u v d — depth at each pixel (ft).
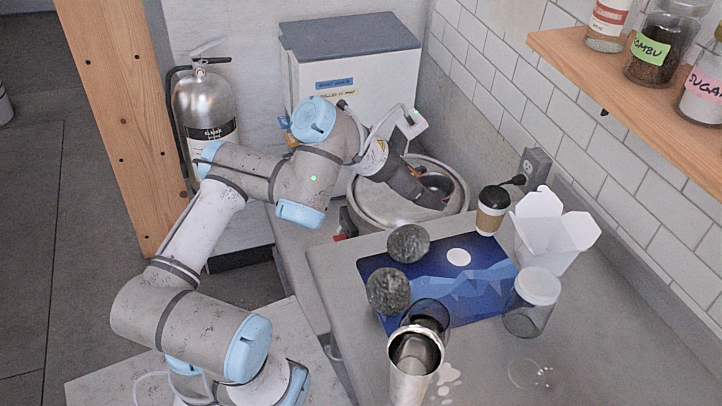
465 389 2.966
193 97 4.827
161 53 5.026
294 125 2.245
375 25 4.995
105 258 7.316
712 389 3.048
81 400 3.079
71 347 6.309
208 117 4.914
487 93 4.857
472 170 5.442
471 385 2.985
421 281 3.495
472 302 3.391
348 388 4.198
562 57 2.893
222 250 7.000
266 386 2.332
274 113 5.888
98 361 6.193
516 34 4.256
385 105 5.095
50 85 10.407
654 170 3.267
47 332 6.451
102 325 6.544
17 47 11.414
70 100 10.068
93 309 6.707
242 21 5.093
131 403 3.079
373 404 2.875
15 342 6.325
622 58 2.916
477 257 3.676
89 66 5.410
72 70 10.856
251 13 5.072
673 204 3.179
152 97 5.850
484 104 4.941
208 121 4.942
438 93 5.824
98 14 5.123
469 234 3.835
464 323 3.271
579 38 3.075
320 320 4.570
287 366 2.490
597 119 3.622
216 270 7.180
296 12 5.217
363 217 4.529
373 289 3.181
